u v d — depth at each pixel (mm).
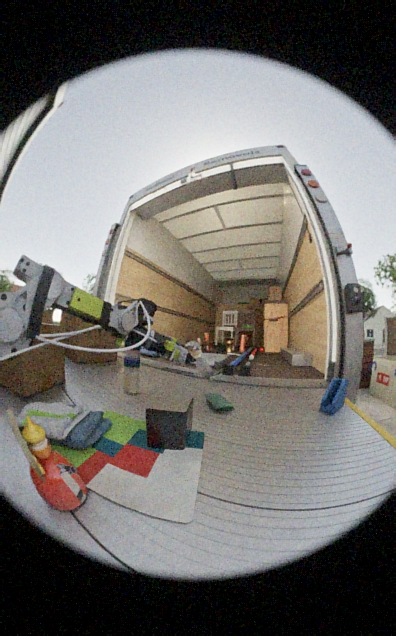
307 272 1147
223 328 3510
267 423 321
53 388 336
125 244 1632
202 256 3504
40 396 258
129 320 315
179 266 2931
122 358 1088
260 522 56
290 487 103
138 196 1520
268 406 426
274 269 3735
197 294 3641
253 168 994
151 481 133
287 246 1943
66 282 176
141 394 494
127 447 203
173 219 2196
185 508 90
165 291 2523
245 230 2364
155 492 112
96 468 126
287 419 323
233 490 124
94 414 238
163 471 160
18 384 205
